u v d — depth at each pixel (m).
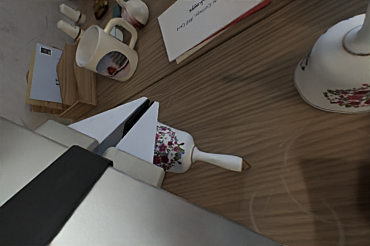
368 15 0.089
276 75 0.200
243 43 0.231
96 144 0.061
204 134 0.239
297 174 0.171
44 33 0.566
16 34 0.493
